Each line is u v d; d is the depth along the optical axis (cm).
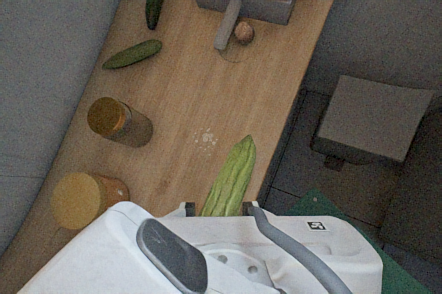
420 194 101.9
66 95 64.7
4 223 63.2
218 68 60.9
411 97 97.2
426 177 102.8
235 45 60.8
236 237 18.0
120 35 68.5
